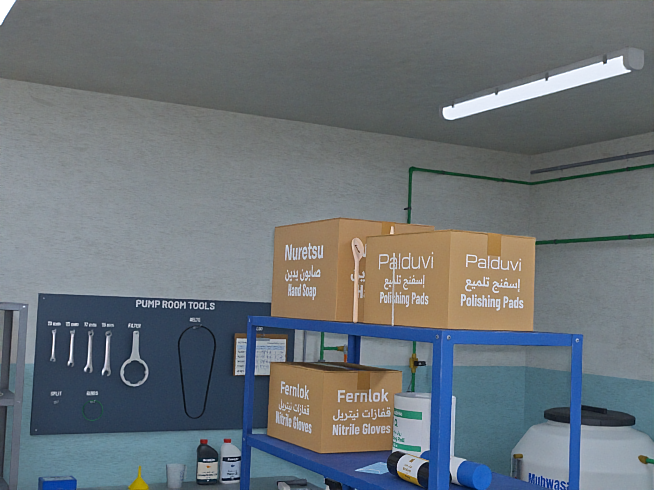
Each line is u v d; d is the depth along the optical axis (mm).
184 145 4850
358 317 2766
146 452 4690
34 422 4414
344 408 2875
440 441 2132
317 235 2878
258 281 5023
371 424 2921
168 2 3185
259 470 4983
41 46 3821
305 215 5175
